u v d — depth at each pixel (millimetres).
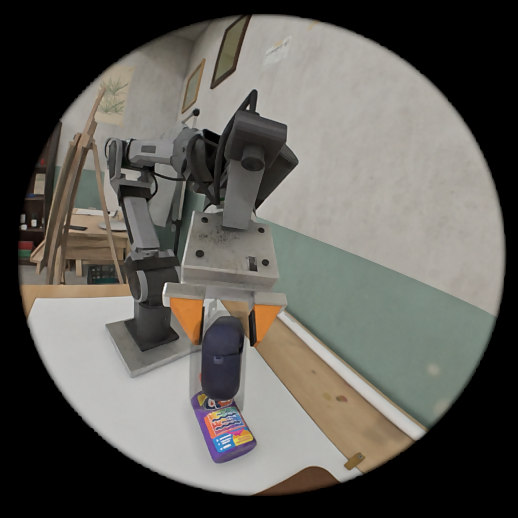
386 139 435
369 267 467
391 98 419
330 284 553
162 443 241
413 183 392
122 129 2196
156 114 2322
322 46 577
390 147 429
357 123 494
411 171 395
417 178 386
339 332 524
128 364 335
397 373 399
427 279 369
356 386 399
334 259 546
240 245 177
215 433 252
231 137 138
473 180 303
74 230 1284
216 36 1478
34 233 2019
